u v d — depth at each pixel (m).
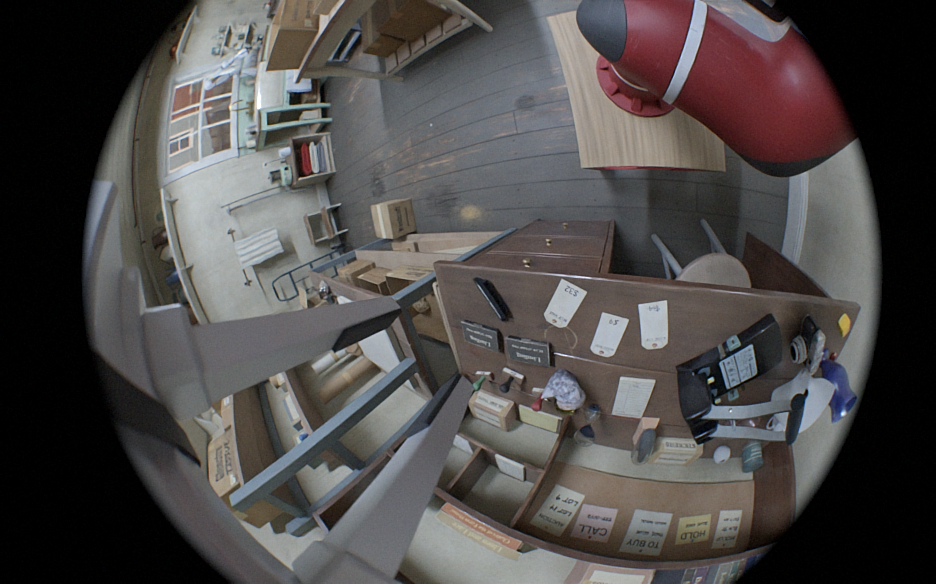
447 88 1.079
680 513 0.198
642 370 0.378
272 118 1.400
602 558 0.140
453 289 0.596
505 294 0.505
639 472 0.400
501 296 0.514
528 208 1.170
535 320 0.487
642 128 0.348
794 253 0.310
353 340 0.065
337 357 1.054
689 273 0.479
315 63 0.628
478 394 0.724
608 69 0.310
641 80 0.130
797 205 0.252
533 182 1.092
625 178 0.833
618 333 0.383
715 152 0.264
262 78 0.965
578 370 0.475
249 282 1.584
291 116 1.769
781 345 0.138
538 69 0.792
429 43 0.814
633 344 0.373
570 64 0.357
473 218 1.394
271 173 1.607
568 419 0.542
